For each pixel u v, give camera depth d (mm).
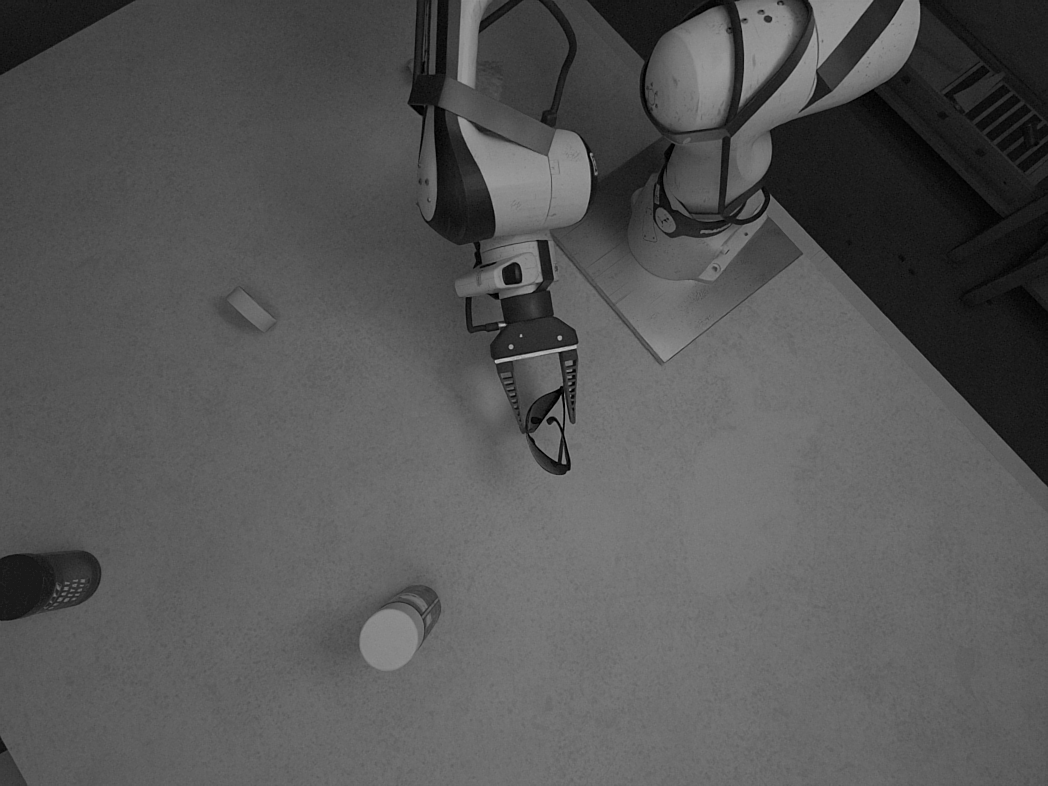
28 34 1806
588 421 789
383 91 889
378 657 545
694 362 811
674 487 773
